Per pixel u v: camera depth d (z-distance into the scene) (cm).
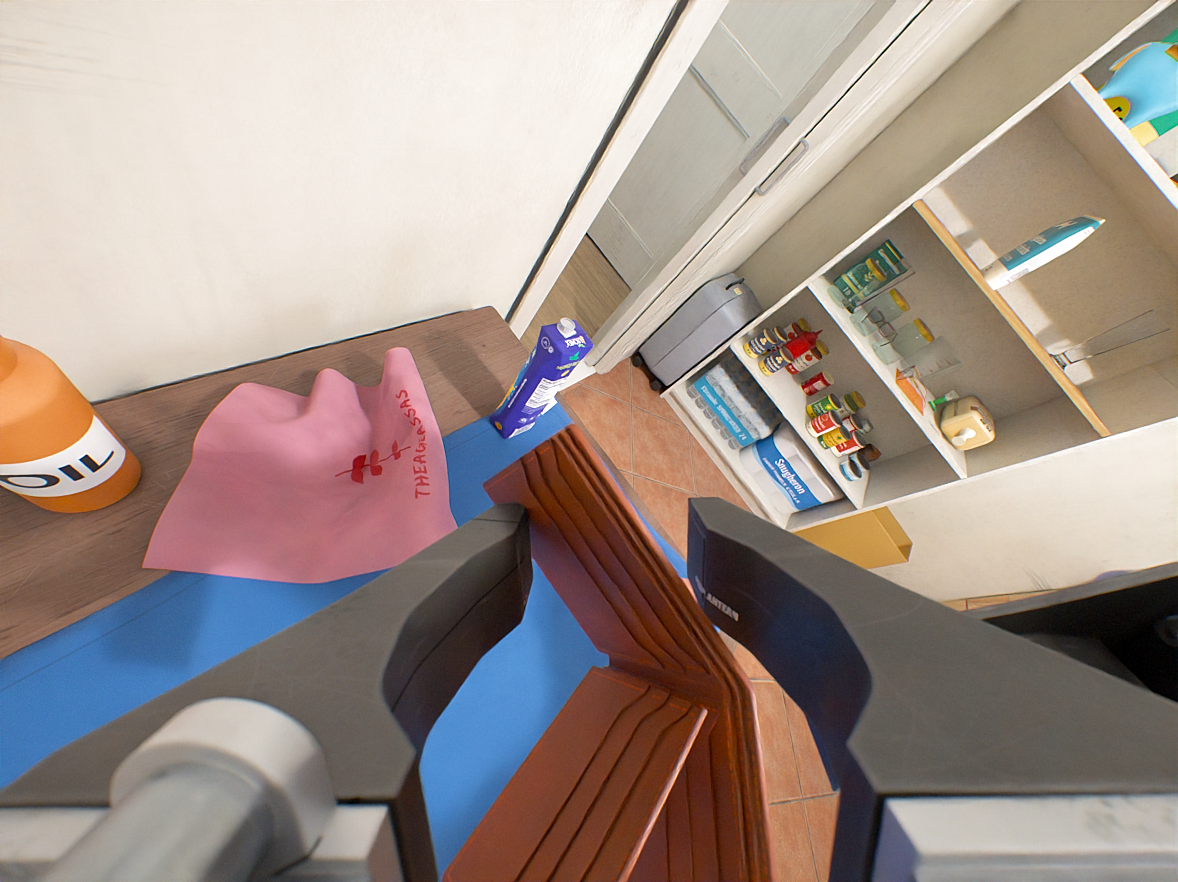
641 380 193.3
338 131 26.9
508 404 43.0
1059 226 104.3
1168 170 107.1
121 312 27.7
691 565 11.0
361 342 42.9
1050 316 131.4
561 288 191.3
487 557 8.8
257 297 33.7
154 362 32.6
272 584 30.2
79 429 21.7
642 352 186.7
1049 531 157.7
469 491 41.9
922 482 148.0
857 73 88.5
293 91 23.5
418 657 6.8
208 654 26.9
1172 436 128.1
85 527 26.6
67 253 23.1
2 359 17.3
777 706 149.5
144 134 21.0
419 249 41.2
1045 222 123.5
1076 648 8.9
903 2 80.2
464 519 40.4
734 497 192.0
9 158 18.8
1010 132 120.1
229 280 30.8
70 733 22.8
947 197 133.7
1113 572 9.9
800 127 98.0
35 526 25.4
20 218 20.7
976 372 148.6
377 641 5.9
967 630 5.7
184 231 26.0
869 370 169.1
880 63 87.8
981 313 140.9
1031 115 116.5
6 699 22.1
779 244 170.6
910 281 148.7
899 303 128.7
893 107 118.2
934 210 136.9
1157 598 8.3
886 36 83.4
